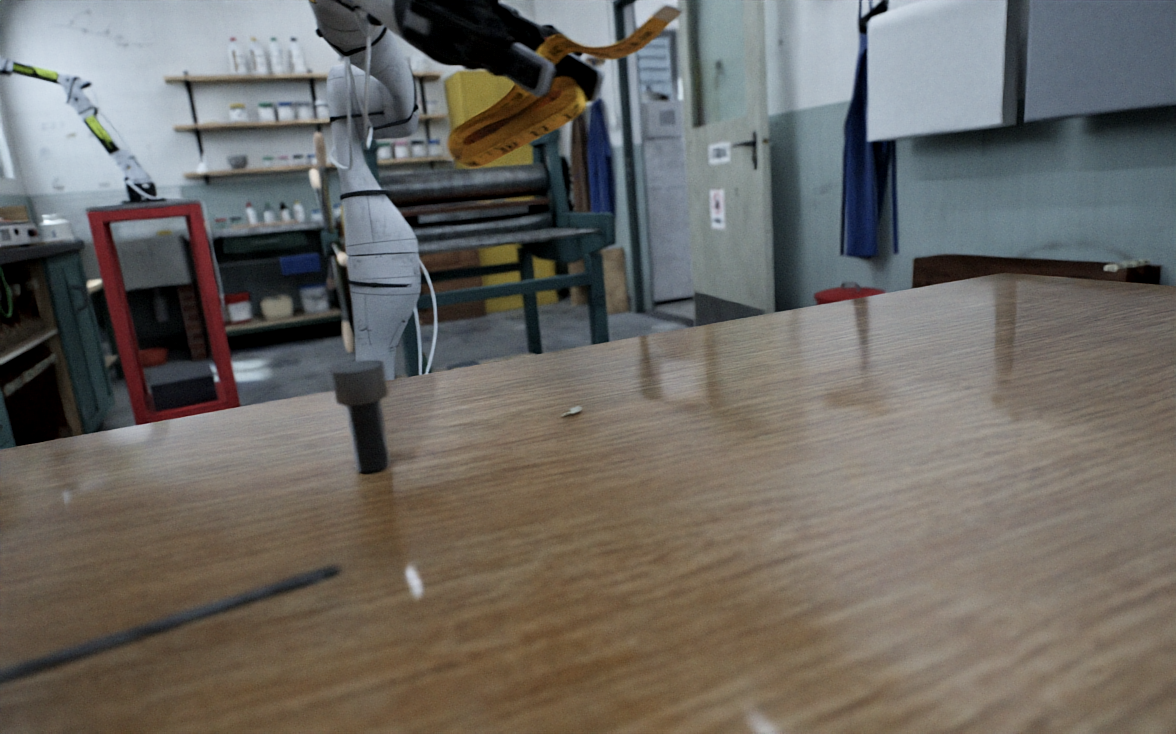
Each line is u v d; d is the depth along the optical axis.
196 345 4.765
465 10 0.502
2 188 4.298
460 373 0.675
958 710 0.212
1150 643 0.233
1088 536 0.300
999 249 2.514
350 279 0.938
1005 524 0.315
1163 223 2.045
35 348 2.727
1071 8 1.981
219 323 2.656
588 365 0.663
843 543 0.311
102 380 3.244
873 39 2.603
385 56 0.790
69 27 4.664
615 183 5.075
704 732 0.212
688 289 5.429
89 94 4.765
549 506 0.373
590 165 5.074
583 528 0.345
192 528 0.384
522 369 0.669
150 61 4.873
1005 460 0.381
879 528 0.321
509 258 5.680
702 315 4.160
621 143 4.901
